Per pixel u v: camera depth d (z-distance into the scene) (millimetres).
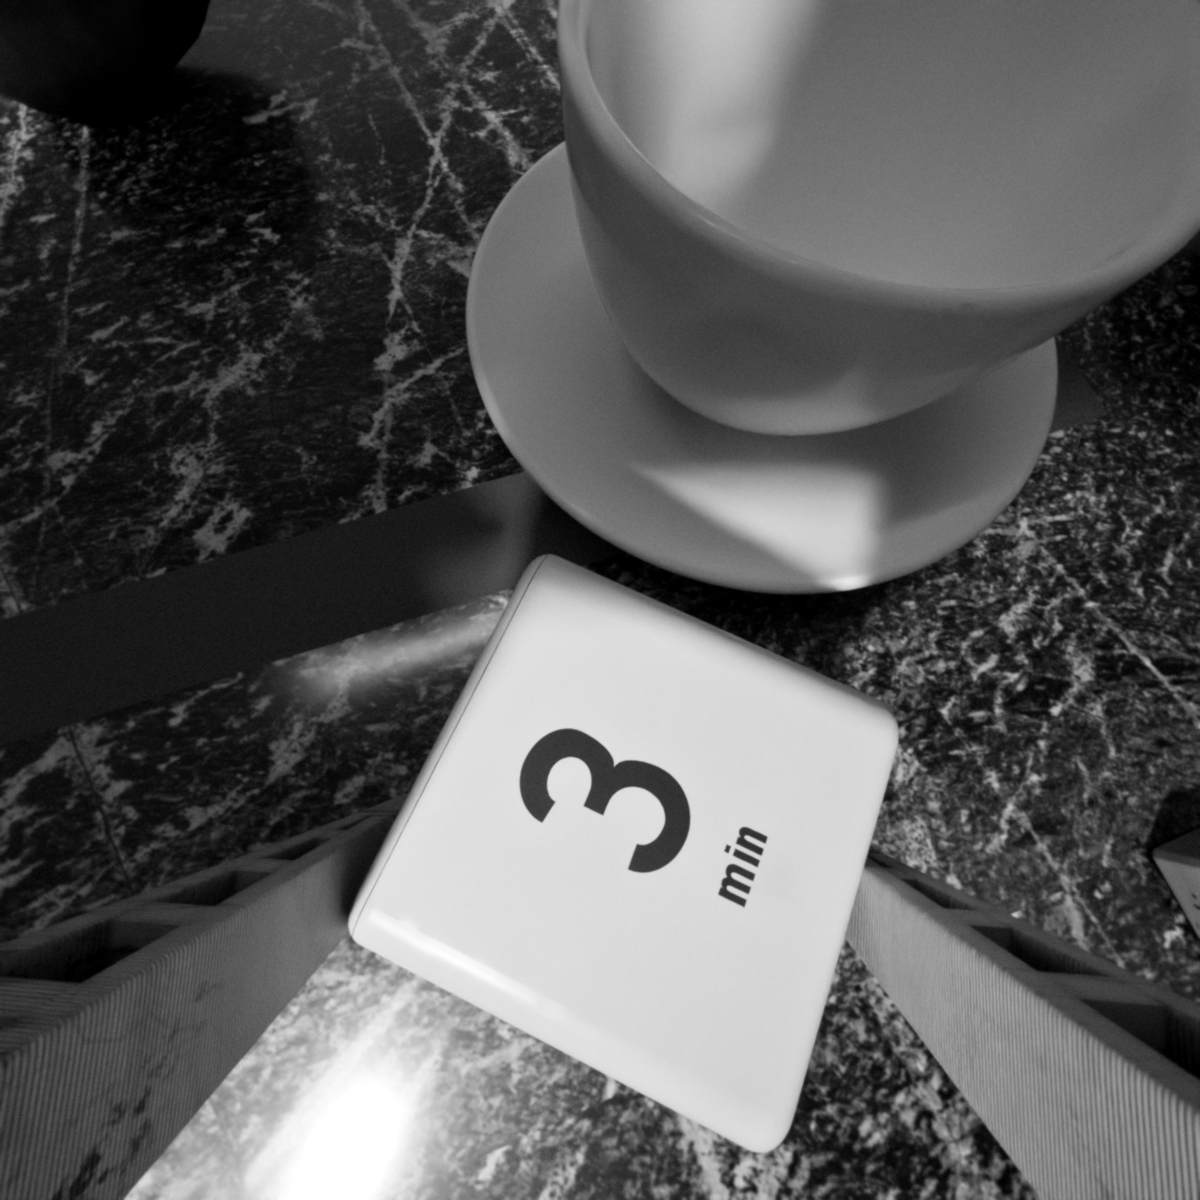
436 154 171
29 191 160
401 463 141
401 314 154
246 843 115
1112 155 91
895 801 123
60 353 146
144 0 145
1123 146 89
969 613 136
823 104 123
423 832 63
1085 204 94
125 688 123
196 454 139
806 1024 59
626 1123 105
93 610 127
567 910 61
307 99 175
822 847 64
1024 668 133
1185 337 162
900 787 124
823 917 62
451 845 62
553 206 143
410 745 122
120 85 155
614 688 68
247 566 132
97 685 123
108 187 162
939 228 122
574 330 140
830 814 65
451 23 187
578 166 81
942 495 125
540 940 60
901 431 136
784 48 115
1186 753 128
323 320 152
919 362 75
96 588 129
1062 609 137
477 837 63
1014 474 121
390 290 156
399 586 132
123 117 170
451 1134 103
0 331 147
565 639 69
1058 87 98
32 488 135
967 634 134
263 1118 103
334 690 125
